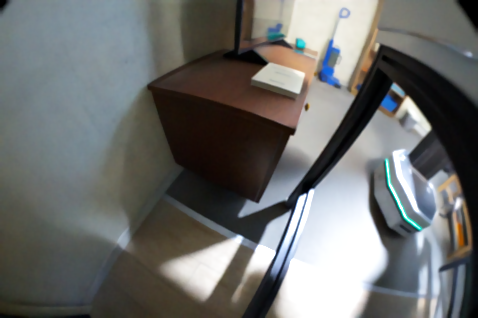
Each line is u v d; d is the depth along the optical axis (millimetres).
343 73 1677
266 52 608
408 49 71
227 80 385
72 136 244
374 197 758
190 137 494
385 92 198
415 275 412
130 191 515
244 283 525
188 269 544
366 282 479
